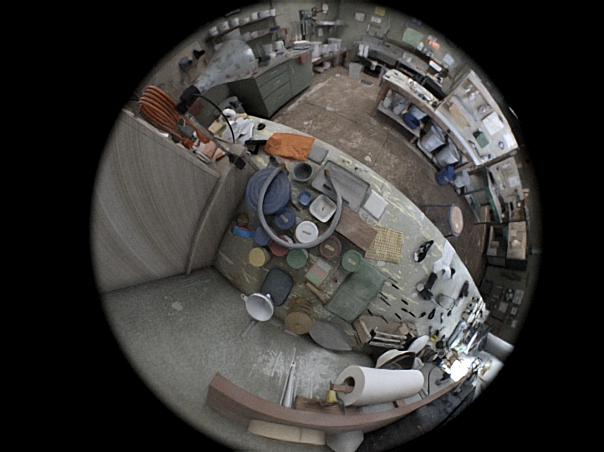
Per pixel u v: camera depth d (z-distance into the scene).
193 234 0.339
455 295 0.524
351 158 0.555
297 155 0.548
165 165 0.138
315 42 0.781
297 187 0.550
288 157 0.551
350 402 0.098
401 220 0.544
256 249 0.454
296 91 1.385
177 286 0.262
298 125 1.516
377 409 0.136
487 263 1.356
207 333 0.224
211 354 0.172
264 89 0.952
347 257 0.494
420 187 1.482
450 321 0.515
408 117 1.274
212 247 0.485
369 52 0.905
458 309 0.518
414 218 0.544
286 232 0.544
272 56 0.625
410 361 0.298
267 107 1.244
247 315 0.423
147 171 0.093
